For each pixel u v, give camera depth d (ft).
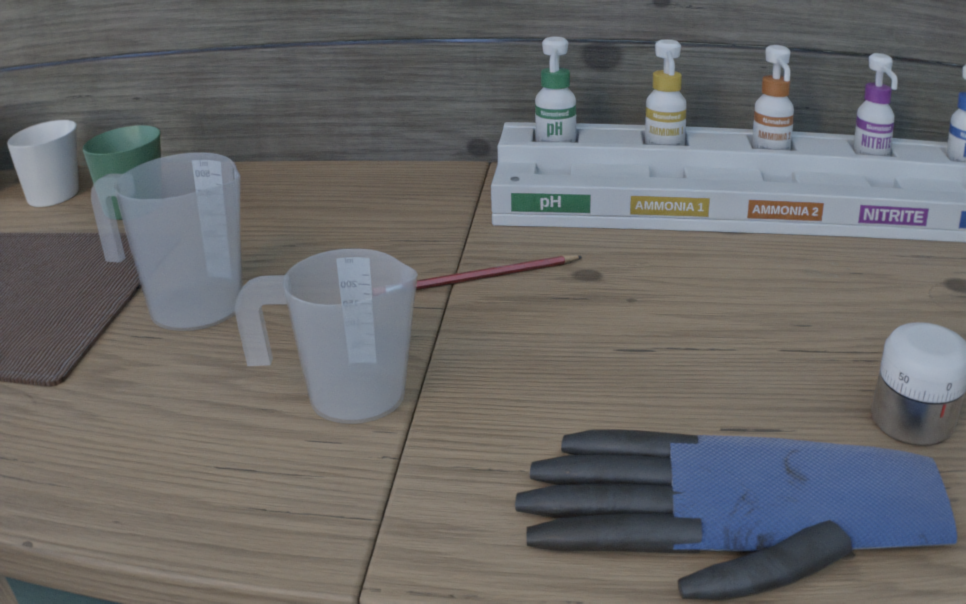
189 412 1.995
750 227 2.694
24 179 3.030
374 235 2.762
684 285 2.438
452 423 1.947
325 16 3.122
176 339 2.271
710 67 3.048
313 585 1.540
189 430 1.937
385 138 3.307
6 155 3.509
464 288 2.460
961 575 1.450
